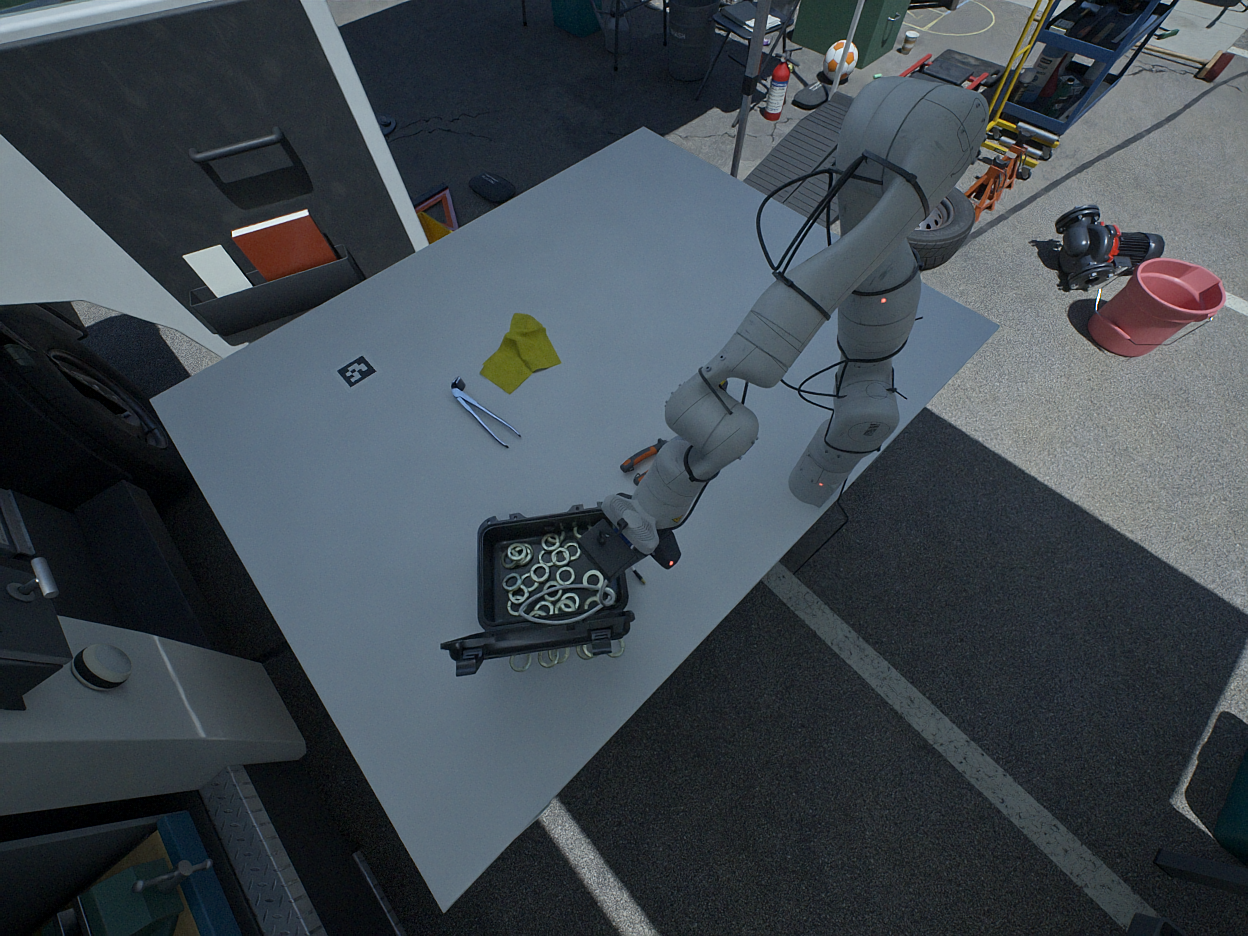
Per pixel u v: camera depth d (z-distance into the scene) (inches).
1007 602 69.32
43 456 57.17
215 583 73.16
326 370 48.54
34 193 46.60
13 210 46.89
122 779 32.91
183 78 44.23
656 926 53.89
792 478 40.50
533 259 55.48
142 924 29.90
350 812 59.42
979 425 83.12
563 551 38.89
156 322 60.20
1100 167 115.70
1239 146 118.36
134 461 64.57
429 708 34.11
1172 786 58.82
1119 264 93.85
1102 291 97.00
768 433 43.99
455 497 41.69
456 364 48.54
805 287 18.66
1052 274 99.51
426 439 44.50
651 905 54.73
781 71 118.81
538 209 59.67
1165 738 61.15
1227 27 145.81
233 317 59.81
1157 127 122.83
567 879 55.97
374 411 46.08
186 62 43.53
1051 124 113.96
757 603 70.02
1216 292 81.10
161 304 58.86
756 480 41.82
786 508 40.55
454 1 166.55
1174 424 82.36
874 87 17.43
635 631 36.22
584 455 43.35
